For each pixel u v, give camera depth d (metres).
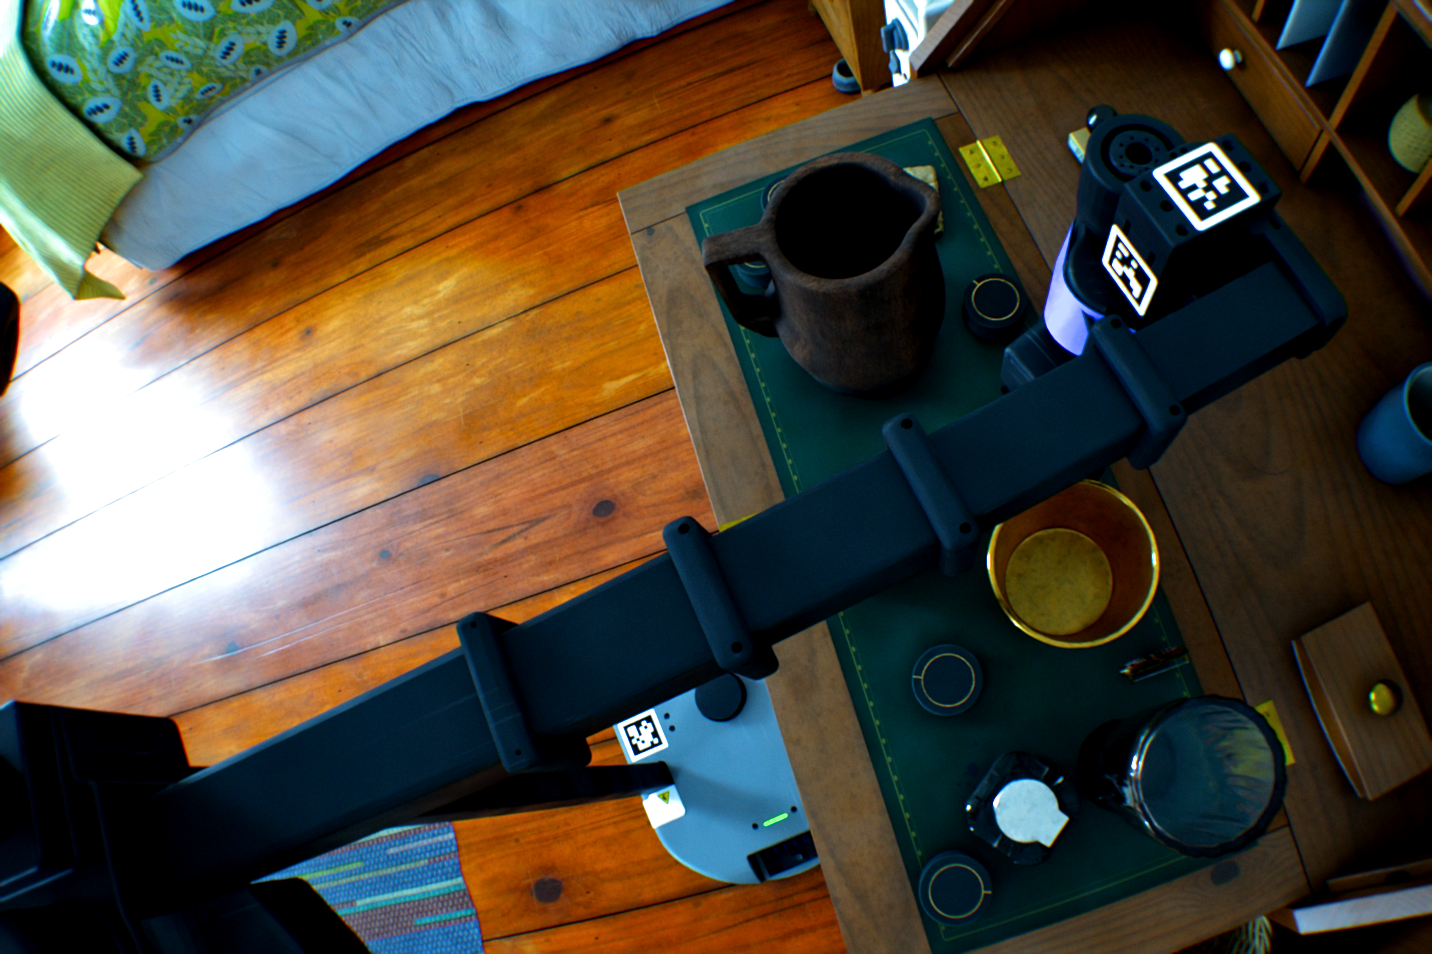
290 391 1.834
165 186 1.823
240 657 1.661
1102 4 0.729
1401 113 0.525
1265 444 0.596
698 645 0.290
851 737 0.614
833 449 0.683
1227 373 0.277
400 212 1.910
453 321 1.770
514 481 1.618
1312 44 0.600
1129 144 0.320
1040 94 0.735
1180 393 0.279
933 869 0.549
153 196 1.847
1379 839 0.491
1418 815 0.488
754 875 1.158
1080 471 0.293
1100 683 0.580
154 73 1.506
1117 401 0.282
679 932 1.298
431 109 1.893
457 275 1.805
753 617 0.290
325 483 1.731
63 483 1.967
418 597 1.596
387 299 1.838
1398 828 0.489
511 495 1.610
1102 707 0.574
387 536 1.653
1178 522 0.598
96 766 0.330
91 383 2.047
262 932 0.295
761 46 1.798
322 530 1.699
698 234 0.776
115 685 1.730
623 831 1.371
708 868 1.171
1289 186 0.649
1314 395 0.596
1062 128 0.719
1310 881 0.497
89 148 1.563
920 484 0.283
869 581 0.291
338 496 1.712
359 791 0.301
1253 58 0.639
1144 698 0.568
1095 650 0.587
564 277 1.731
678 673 0.290
